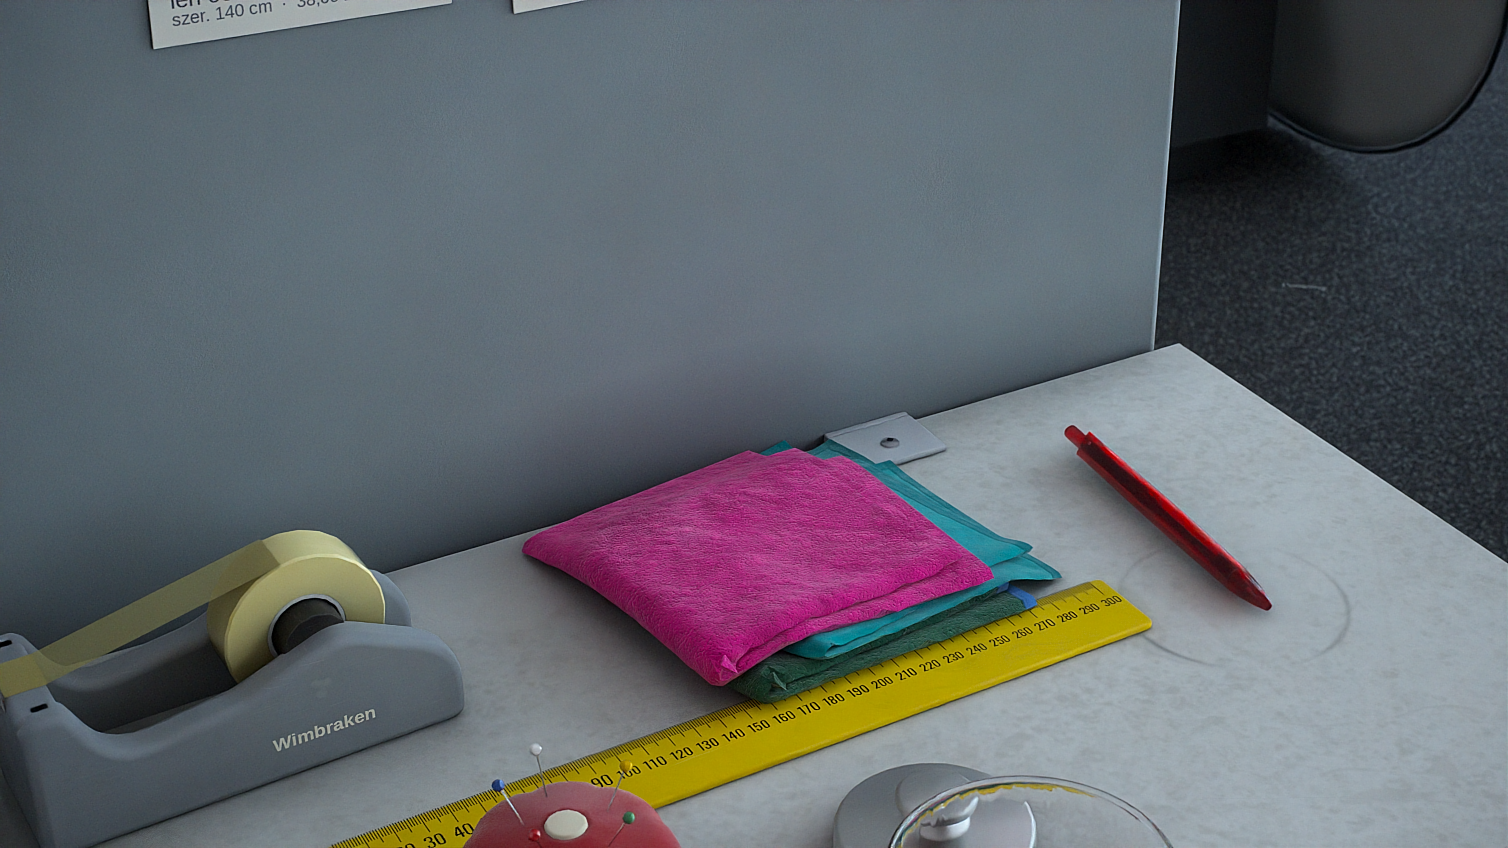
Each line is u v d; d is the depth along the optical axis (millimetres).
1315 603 870
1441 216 2892
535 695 828
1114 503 933
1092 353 1033
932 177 947
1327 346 2602
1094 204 995
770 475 916
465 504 907
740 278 923
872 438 975
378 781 788
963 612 857
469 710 821
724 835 761
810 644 822
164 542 851
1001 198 969
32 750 731
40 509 821
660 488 933
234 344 829
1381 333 2627
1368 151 2986
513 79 836
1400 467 2375
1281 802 771
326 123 809
